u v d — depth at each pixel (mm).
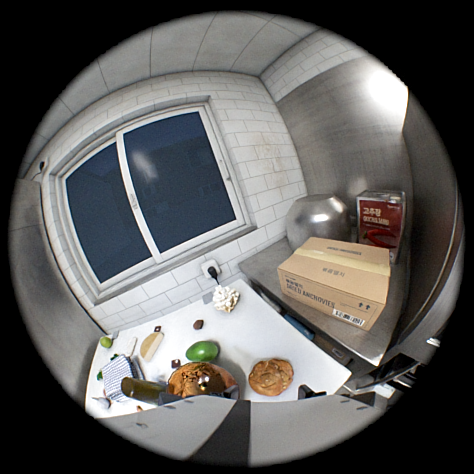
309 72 247
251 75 498
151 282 576
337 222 464
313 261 364
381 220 286
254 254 801
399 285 182
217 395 55
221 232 778
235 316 412
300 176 854
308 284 315
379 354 86
